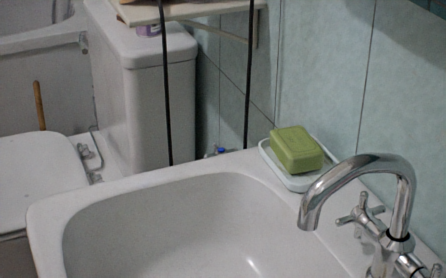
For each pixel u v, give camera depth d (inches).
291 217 34.14
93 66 66.47
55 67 86.19
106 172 66.06
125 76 53.74
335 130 37.91
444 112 28.44
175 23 58.31
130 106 55.15
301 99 41.05
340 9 34.59
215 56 53.47
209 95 56.80
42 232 31.49
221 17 50.48
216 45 52.74
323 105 38.61
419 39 28.97
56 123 90.54
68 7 93.64
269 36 43.36
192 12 40.37
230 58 50.55
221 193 37.23
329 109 38.04
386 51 31.56
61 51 85.41
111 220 34.88
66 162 63.92
